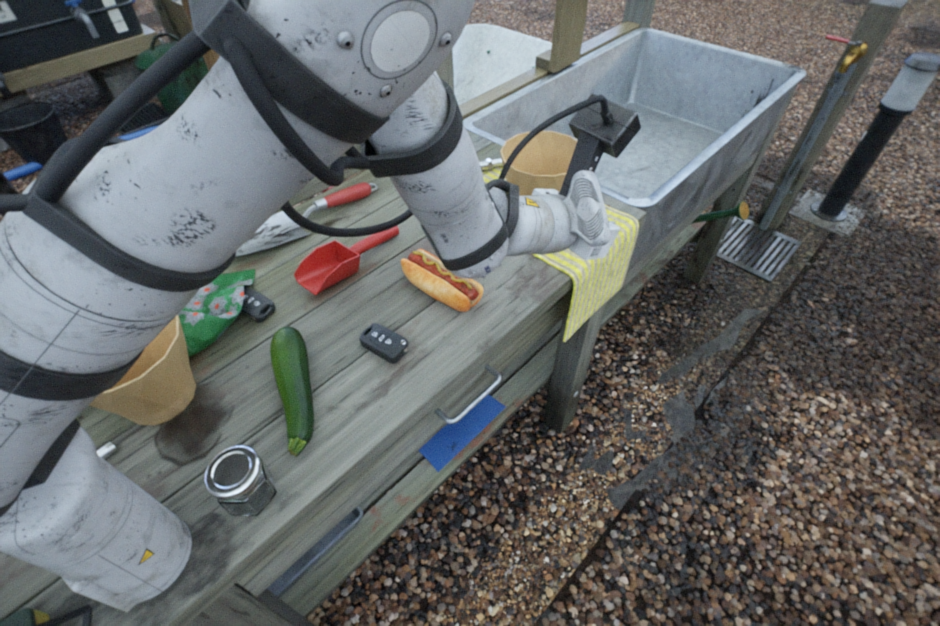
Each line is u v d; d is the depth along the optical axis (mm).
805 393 1645
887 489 1426
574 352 1271
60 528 401
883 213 2267
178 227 225
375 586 1298
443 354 743
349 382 715
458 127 339
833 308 1894
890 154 2593
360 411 682
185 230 227
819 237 2176
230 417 682
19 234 227
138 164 205
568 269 851
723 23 3905
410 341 762
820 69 3294
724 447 1528
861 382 1669
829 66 3322
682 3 4247
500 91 1309
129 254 227
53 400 272
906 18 3870
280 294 839
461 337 764
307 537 708
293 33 176
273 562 674
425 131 329
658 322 1871
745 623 1219
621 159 1500
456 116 332
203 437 662
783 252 2106
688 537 1361
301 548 712
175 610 526
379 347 732
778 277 2019
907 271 2012
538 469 1499
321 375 724
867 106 2944
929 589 1255
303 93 193
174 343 612
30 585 547
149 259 231
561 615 1242
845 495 1418
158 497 609
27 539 390
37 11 2637
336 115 208
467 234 441
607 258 903
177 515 594
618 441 1558
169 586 542
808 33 3712
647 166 1470
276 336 710
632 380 1702
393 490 1210
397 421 670
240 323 798
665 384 1693
